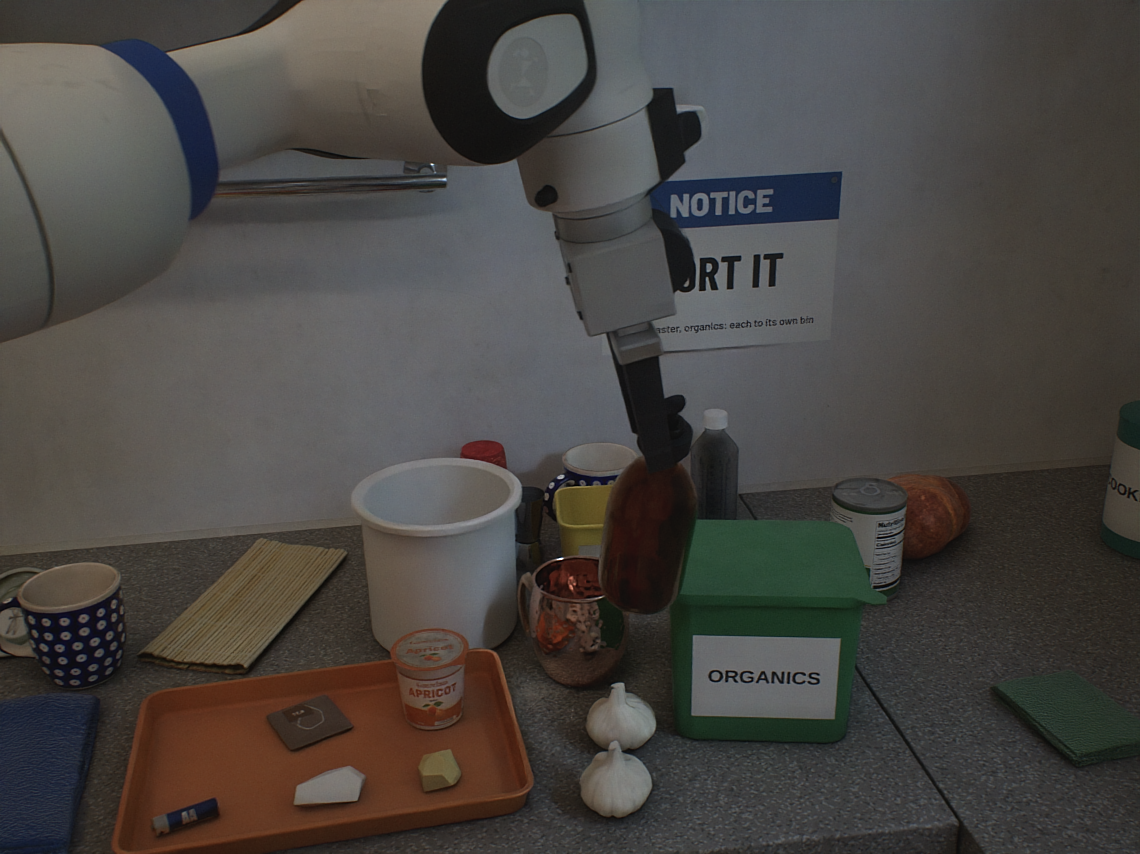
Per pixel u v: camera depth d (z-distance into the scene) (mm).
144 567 1389
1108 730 1047
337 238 1357
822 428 1531
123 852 923
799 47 1353
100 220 478
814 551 1068
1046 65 1402
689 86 1351
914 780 1016
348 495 1472
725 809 986
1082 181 1459
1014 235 1472
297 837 948
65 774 1024
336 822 945
